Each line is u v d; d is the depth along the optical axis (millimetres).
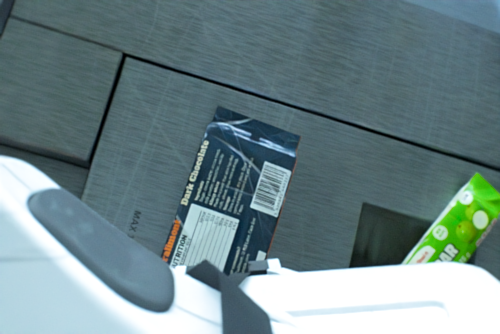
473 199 407
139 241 380
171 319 91
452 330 160
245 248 379
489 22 467
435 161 427
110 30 402
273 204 389
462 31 450
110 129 390
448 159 429
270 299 192
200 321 95
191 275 117
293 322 157
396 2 445
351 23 435
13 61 386
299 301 189
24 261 86
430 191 422
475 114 439
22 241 87
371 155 419
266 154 393
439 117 434
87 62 395
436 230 401
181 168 393
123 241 107
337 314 183
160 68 403
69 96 389
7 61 386
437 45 444
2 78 383
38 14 395
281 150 397
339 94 423
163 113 398
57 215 95
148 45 405
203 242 375
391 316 179
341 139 417
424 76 438
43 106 385
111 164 386
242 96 410
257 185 388
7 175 96
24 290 86
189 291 106
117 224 379
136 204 384
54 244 87
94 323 84
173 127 397
